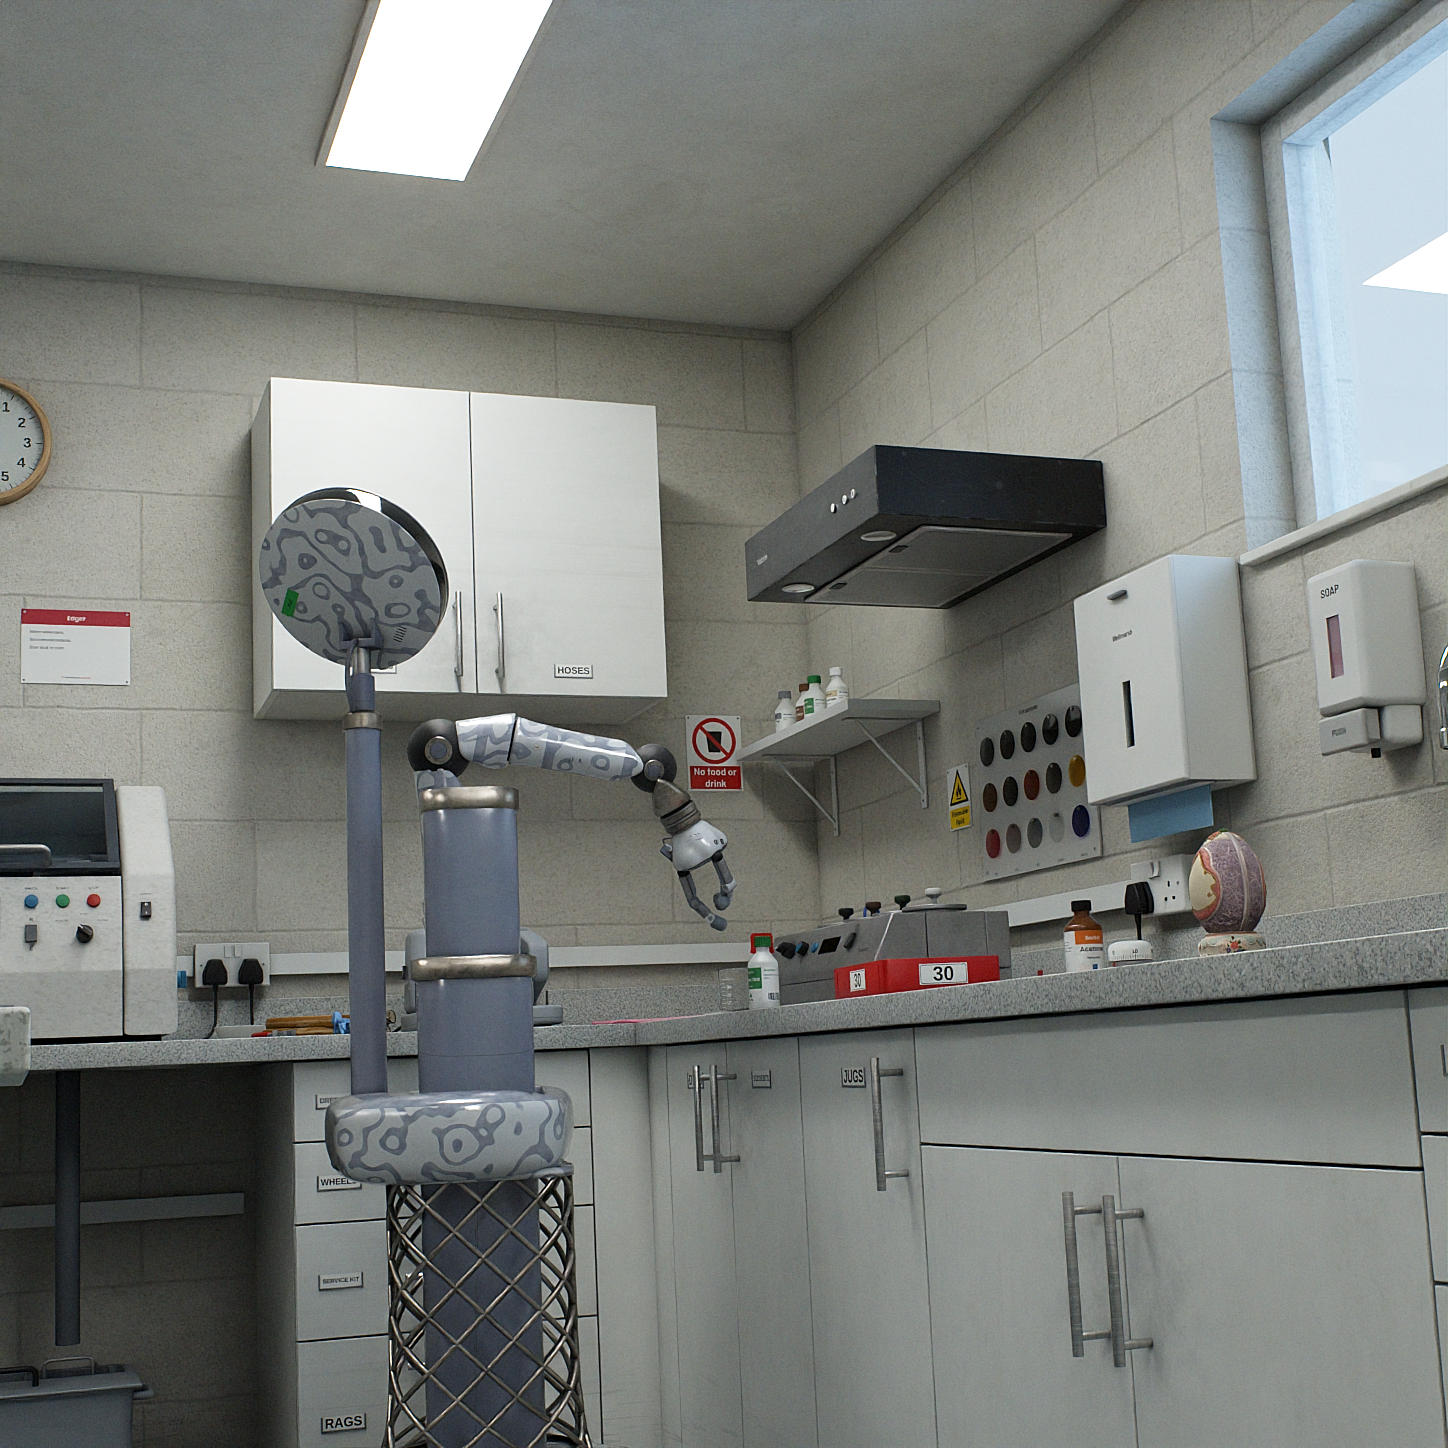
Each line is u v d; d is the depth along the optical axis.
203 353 4.109
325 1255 3.311
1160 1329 1.958
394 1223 2.606
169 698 3.974
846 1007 2.634
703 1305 3.259
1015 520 3.192
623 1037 3.520
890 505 3.116
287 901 3.992
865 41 3.295
